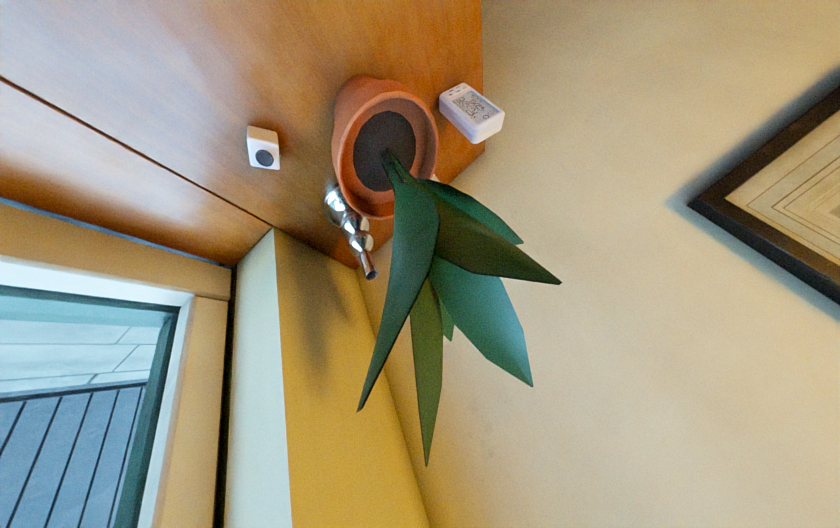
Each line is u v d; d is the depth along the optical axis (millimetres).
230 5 188
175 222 274
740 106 346
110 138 202
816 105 294
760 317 265
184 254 342
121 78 183
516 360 182
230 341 299
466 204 195
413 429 383
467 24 305
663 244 327
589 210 386
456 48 320
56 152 190
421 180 224
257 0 194
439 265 209
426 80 327
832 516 206
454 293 200
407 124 248
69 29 158
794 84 327
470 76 364
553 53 544
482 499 313
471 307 194
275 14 205
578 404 306
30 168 189
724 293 284
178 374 240
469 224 155
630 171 380
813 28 341
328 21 228
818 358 238
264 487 201
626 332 310
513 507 297
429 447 164
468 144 474
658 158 369
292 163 303
